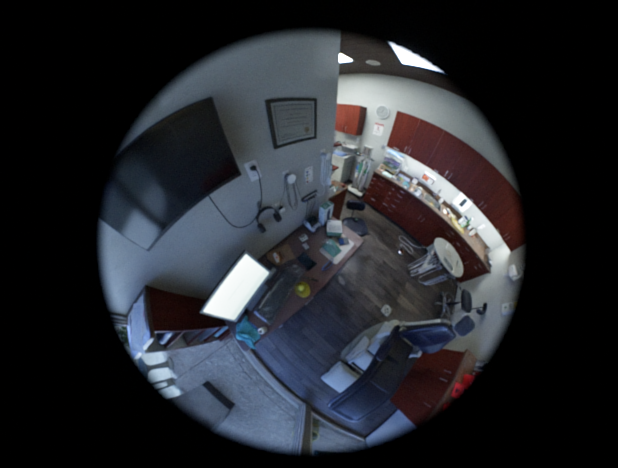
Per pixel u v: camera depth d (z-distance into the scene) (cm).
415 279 167.7
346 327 140.1
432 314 129.7
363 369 96.1
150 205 17.5
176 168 19.5
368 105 129.5
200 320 55.4
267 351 121.6
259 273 79.0
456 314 105.5
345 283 174.0
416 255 192.1
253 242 87.8
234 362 105.5
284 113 37.5
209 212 47.3
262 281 82.5
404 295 155.9
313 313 152.6
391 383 51.3
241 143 37.6
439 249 107.1
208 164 27.5
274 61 14.3
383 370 61.7
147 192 14.8
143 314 19.0
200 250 54.0
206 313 48.6
